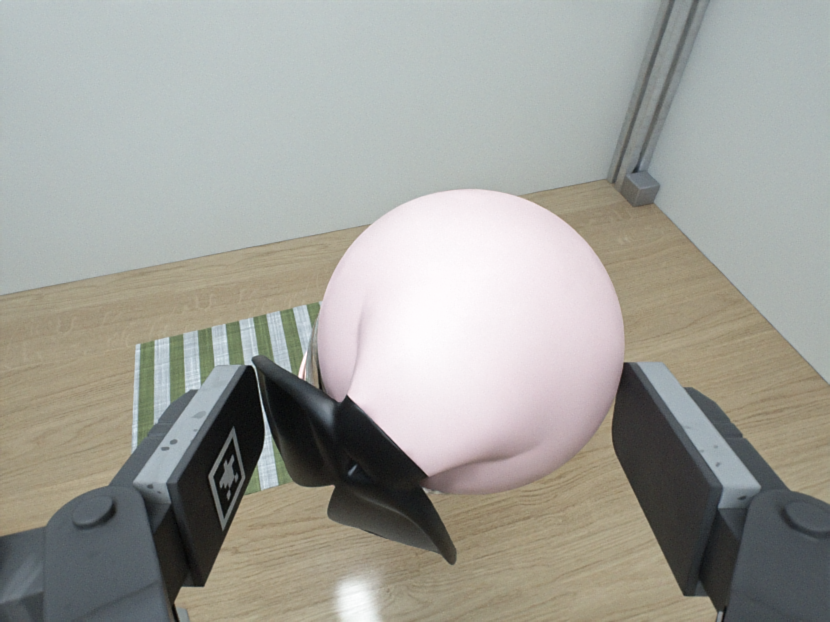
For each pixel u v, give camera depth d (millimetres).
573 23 673
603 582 480
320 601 476
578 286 92
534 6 645
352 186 763
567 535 507
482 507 527
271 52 604
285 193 742
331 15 593
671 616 460
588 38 694
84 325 700
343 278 102
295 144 693
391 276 92
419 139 736
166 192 694
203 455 88
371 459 85
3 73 551
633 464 103
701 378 620
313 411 89
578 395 90
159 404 614
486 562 493
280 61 614
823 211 573
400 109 696
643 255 760
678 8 656
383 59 643
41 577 69
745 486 74
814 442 564
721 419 94
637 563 489
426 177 786
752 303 692
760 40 602
